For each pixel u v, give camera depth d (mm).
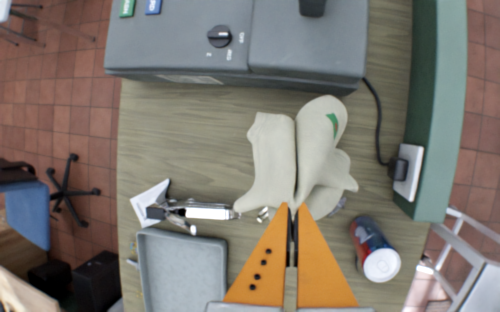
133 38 376
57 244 1875
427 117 348
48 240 1312
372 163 462
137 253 579
